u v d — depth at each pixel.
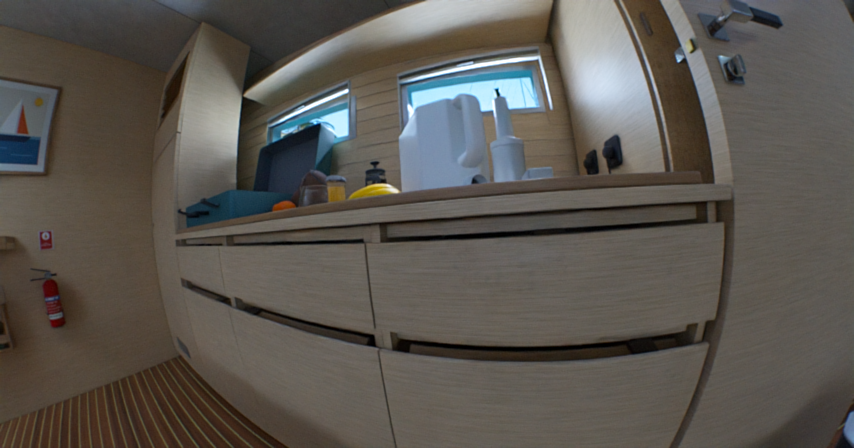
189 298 0.661
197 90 0.731
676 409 0.181
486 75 0.908
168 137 0.733
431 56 0.947
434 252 0.302
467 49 0.904
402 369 0.330
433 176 0.382
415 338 0.367
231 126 0.945
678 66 0.249
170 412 0.516
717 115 0.154
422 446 0.329
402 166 0.527
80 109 0.410
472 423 0.295
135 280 0.771
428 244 0.304
